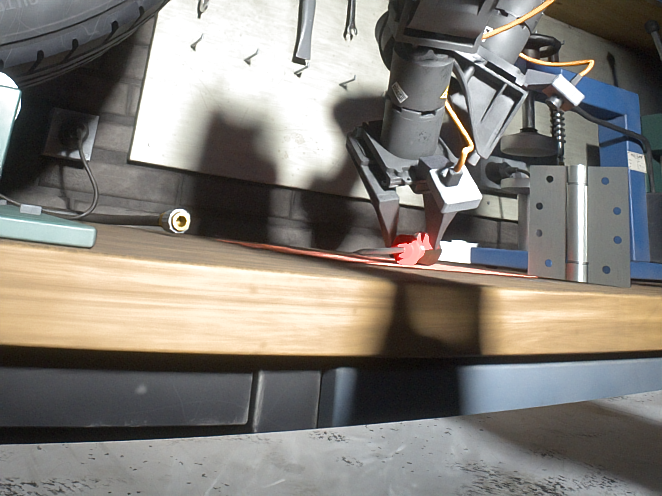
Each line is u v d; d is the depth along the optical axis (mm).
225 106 1043
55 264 243
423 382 338
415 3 510
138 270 259
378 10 1275
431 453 181
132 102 985
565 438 208
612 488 161
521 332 358
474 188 503
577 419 235
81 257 249
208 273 274
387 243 587
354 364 326
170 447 162
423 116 553
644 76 1727
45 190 886
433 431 204
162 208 965
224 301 274
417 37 529
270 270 292
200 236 903
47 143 856
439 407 338
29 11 434
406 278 351
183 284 267
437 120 560
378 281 319
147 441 164
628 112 1062
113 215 852
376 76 1226
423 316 326
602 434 216
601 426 227
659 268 917
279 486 145
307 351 288
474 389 354
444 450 185
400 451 180
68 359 265
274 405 302
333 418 307
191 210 988
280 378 307
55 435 735
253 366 308
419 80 536
